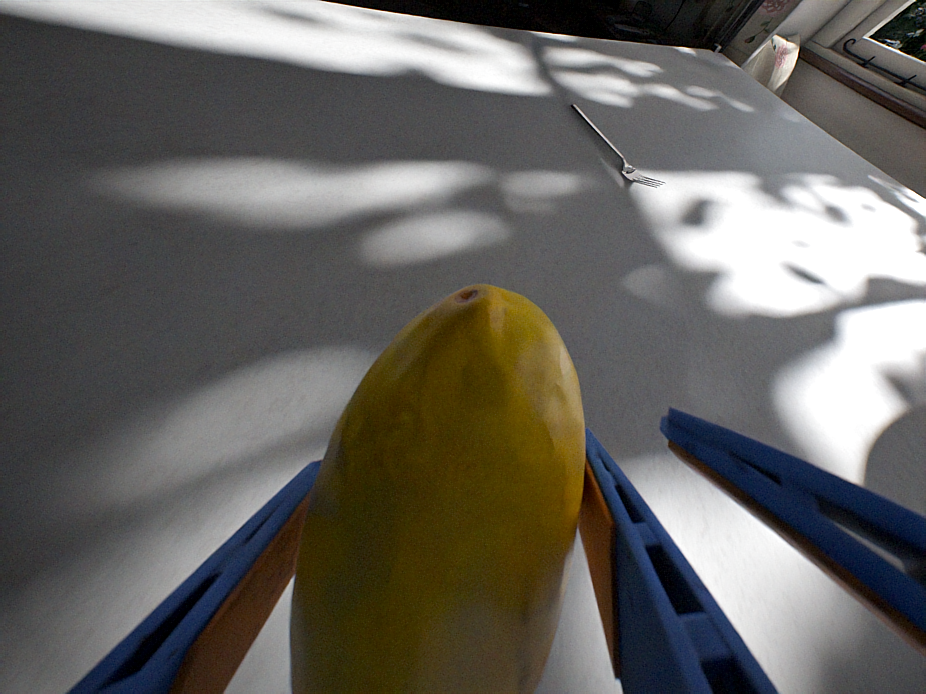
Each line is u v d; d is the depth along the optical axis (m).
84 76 0.248
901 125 0.929
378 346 0.185
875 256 0.408
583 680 0.143
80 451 0.145
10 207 0.189
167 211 0.203
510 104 0.390
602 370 0.214
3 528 0.134
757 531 0.189
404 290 0.209
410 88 0.350
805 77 1.095
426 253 0.230
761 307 0.296
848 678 0.171
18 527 0.135
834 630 0.178
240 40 0.317
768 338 0.275
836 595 0.186
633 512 0.053
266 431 0.155
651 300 0.263
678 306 0.268
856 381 0.275
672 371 0.229
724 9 0.915
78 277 0.176
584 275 0.259
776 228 0.387
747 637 0.165
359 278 0.206
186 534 0.137
